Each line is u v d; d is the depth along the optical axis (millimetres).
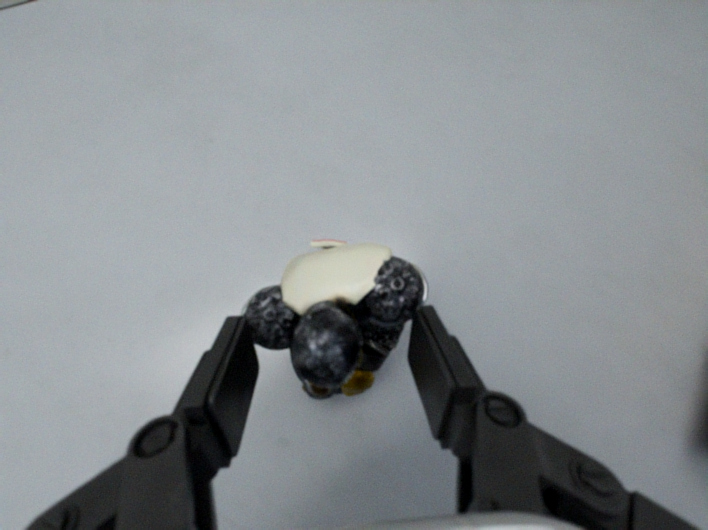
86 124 268
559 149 293
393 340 129
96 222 245
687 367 245
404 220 263
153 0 309
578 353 243
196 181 260
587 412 231
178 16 306
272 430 214
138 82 282
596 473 62
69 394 212
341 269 106
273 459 210
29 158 256
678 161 298
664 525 57
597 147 297
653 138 304
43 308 226
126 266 238
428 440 219
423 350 99
